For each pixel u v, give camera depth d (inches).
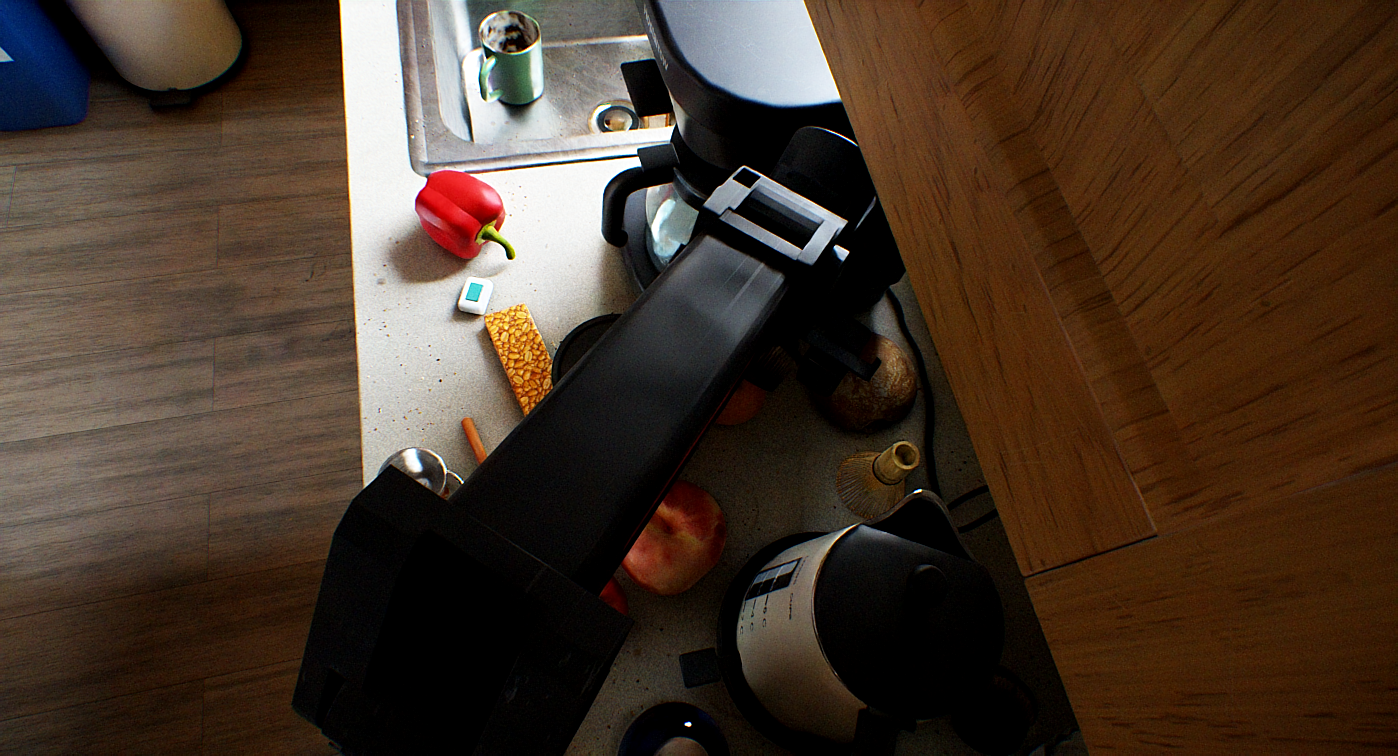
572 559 8.61
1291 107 4.67
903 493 27.42
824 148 16.84
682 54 18.76
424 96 33.15
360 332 28.37
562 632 7.86
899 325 31.02
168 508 59.25
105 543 57.73
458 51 42.61
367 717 9.26
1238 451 5.72
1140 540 6.50
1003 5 7.48
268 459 61.63
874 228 24.85
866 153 10.36
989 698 23.07
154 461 60.61
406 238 30.24
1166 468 6.23
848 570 17.83
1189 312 5.83
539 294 29.84
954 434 29.25
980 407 8.56
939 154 8.57
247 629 56.33
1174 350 6.11
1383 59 4.14
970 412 8.78
